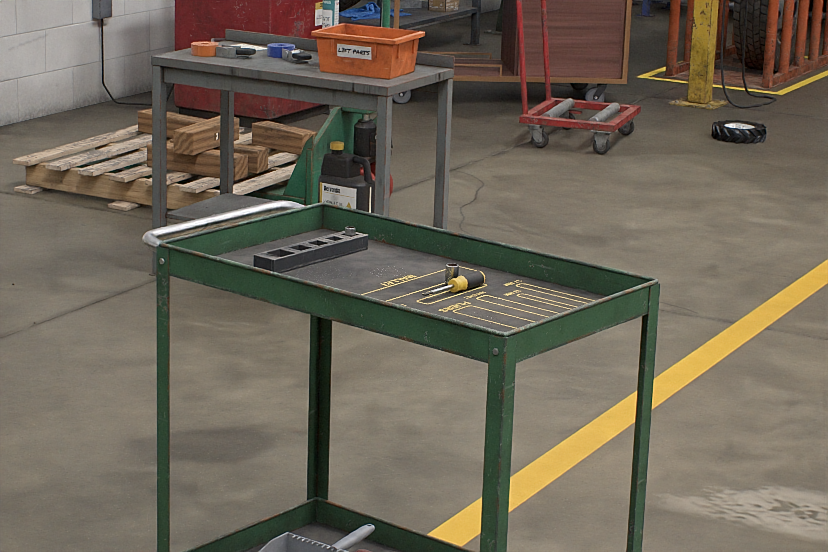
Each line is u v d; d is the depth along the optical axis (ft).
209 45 21.524
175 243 12.186
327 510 13.731
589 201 26.280
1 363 18.967
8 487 15.949
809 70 37.047
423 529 15.408
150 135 27.366
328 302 11.274
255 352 19.560
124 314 20.647
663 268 23.129
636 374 19.290
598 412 18.181
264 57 21.614
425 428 17.616
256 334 20.131
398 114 31.662
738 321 21.137
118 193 25.221
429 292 11.652
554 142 29.938
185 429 17.386
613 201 26.327
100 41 31.555
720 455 17.202
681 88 34.848
